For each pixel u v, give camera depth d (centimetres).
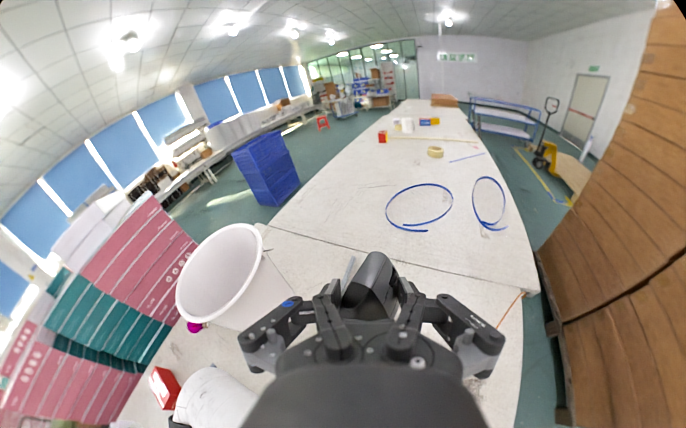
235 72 532.3
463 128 136.9
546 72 229.5
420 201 71.5
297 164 328.4
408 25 376.2
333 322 8.0
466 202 64.6
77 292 24.3
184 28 125.9
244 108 646.3
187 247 73.3
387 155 111.3
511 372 20.9
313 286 54.0
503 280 37.9
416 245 56.3
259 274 32.6
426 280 46.6
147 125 321.4
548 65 205.7
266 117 778.3
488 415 16.6
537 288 31.2
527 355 53.0
